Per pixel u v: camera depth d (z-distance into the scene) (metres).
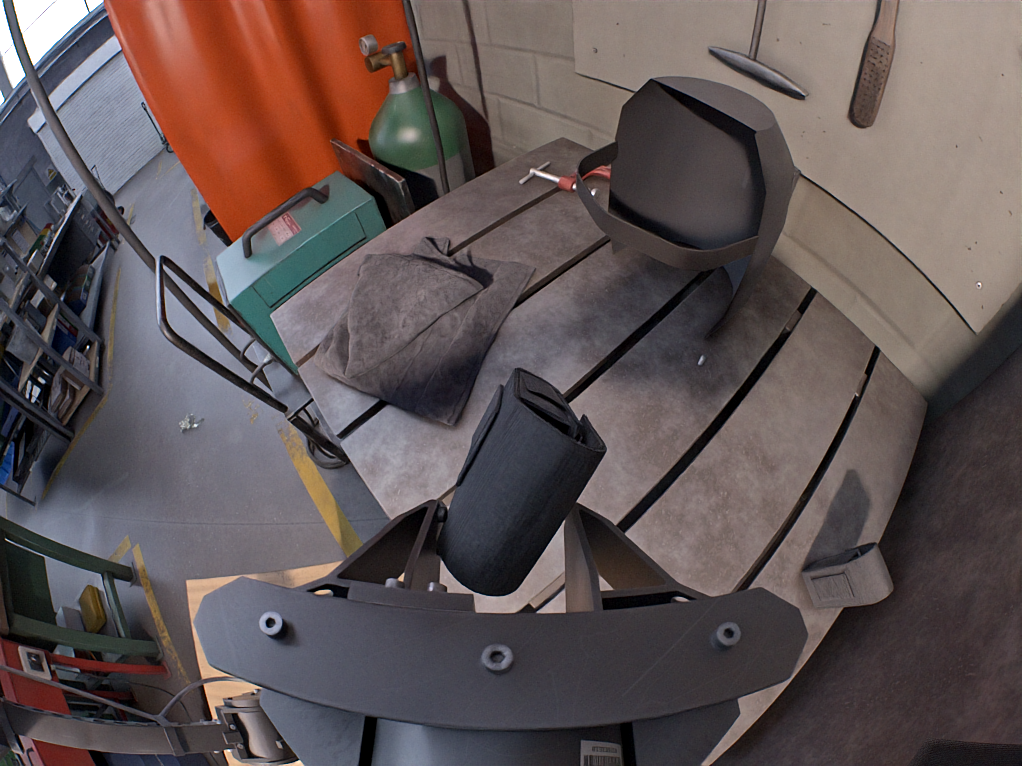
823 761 0.153
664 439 0.419
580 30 0.502
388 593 0.065
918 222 0.281
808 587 0.309
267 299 0.744
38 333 1.224
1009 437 0.174
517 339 0.498
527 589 0.364
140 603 1.104
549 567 0.372
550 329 0.500
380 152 0.773
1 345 1.035
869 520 0.331
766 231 0.307
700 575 0.347
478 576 0.104
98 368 1.876
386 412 0.470
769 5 0.246
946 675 0.099
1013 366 0.199
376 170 0.736
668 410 0.434
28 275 1.079
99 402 1.713
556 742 0.052
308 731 0.058
